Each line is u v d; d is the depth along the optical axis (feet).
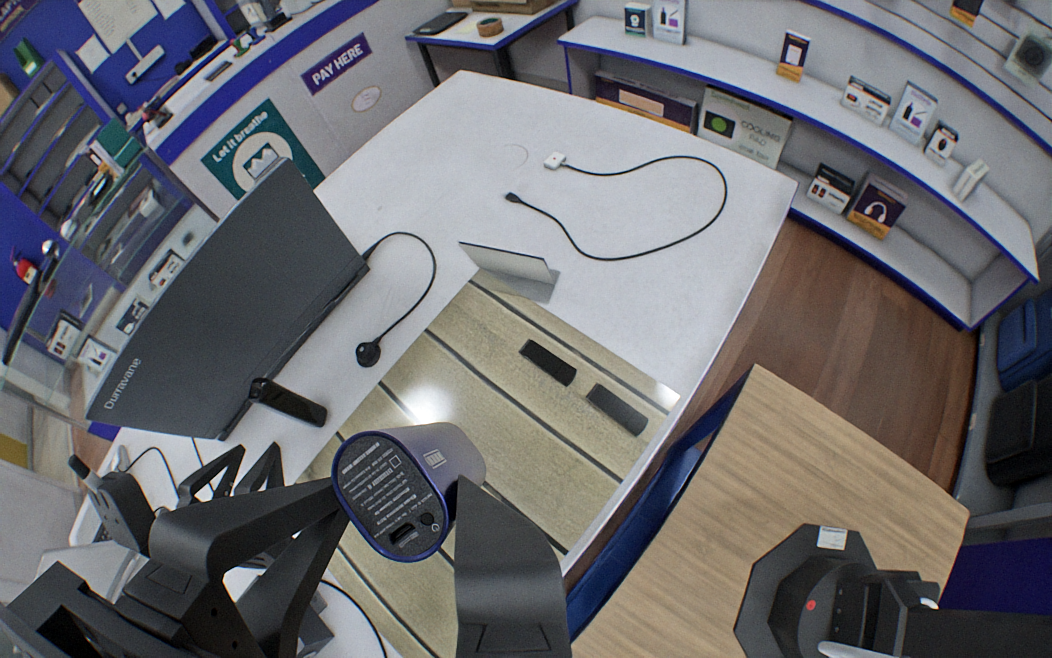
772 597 1.069
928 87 2.102
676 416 1.148
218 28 5.862
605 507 1.071
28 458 5.513
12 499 2.680
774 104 3.132
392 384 1.409
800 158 4.145
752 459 1.366
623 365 1.261
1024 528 1.260
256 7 3.784
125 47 4.766
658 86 4.926
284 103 4.138
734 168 1.556
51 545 3.015
